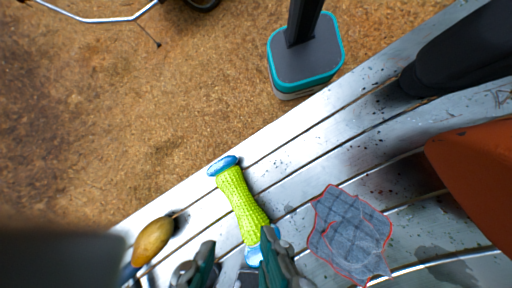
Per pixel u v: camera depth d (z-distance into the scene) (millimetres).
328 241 278
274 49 898
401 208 293
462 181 218
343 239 272
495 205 201
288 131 349
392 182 299
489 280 273
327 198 305
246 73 1205
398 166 301
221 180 285
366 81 332
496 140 183
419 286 280
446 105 304
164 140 1267
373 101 324
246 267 328
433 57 237
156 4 1185
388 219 291
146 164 1265
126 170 1290
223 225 348
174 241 366
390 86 323
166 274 359
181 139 1238
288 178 334
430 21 329
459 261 277
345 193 306
